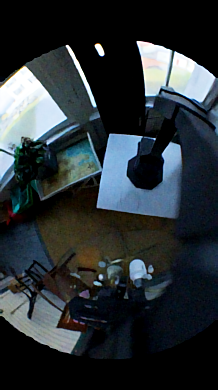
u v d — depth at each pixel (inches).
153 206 19.78
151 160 13.93
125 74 9.87
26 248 55.28
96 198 48.57
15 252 58.25
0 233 64.12
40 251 52.86
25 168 19.57
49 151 28.11
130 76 10.49
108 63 6.15
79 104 17.88
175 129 6.80
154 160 13.55
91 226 48.35
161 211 19.50
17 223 57.34
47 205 52.49
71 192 50.51
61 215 50.86
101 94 15.35
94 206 48.53
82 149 31.77
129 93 16.06
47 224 52.08
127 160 20.90
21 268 57.23
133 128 29.50
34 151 19.62
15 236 57.83
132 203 20.39
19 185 39.66
